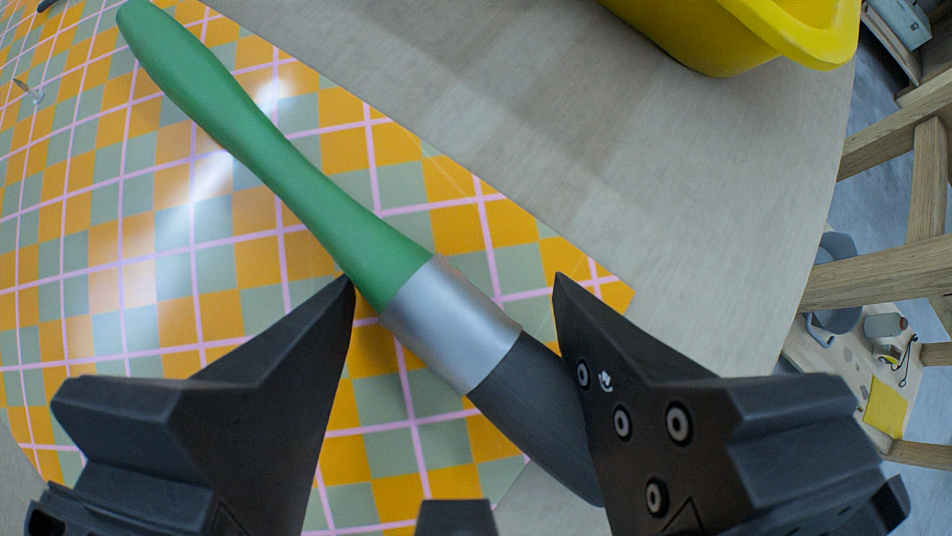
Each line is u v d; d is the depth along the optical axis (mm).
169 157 130
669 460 67
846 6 110
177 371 120
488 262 137
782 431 52
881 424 863
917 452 754
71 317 116
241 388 65
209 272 126
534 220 141
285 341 85
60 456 106
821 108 171
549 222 143
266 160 115
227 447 60
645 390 76
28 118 124
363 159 138
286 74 140
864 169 673
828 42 102
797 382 53
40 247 118
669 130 155
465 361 107
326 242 114
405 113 144
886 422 868
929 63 1153
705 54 144
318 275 131
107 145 128
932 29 1148
